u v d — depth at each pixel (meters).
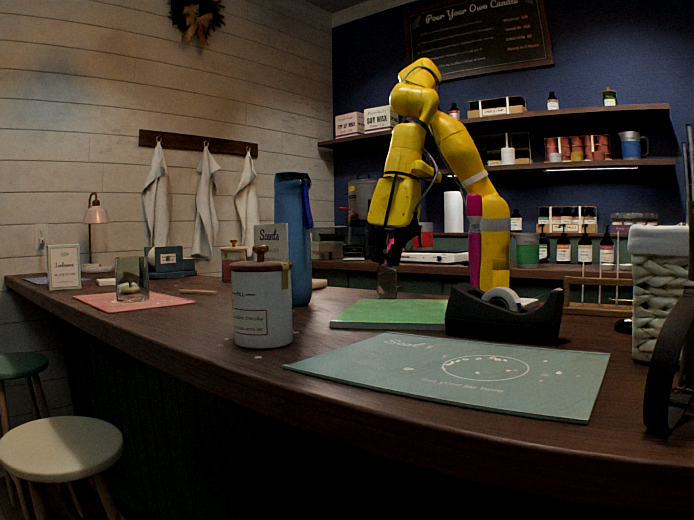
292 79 2.927
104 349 1.244
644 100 1.885
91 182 1.930
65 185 1.824
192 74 2.330
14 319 1.636
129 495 1.436
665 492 0.199
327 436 0.379
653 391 0.236
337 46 3.188
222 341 0.582
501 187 2.485
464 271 2.012
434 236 2.619
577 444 0.252
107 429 0.881
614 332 0.542
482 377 0.403
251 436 0.900
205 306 0.873
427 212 2.811
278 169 2.869
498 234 1.114
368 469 0.704
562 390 0.347
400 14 2.817
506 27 2.336
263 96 2.742
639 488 0.211
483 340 0.559
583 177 2.166
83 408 1.714
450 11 2.559
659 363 0.237
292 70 2.923
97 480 0.763
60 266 1.115
